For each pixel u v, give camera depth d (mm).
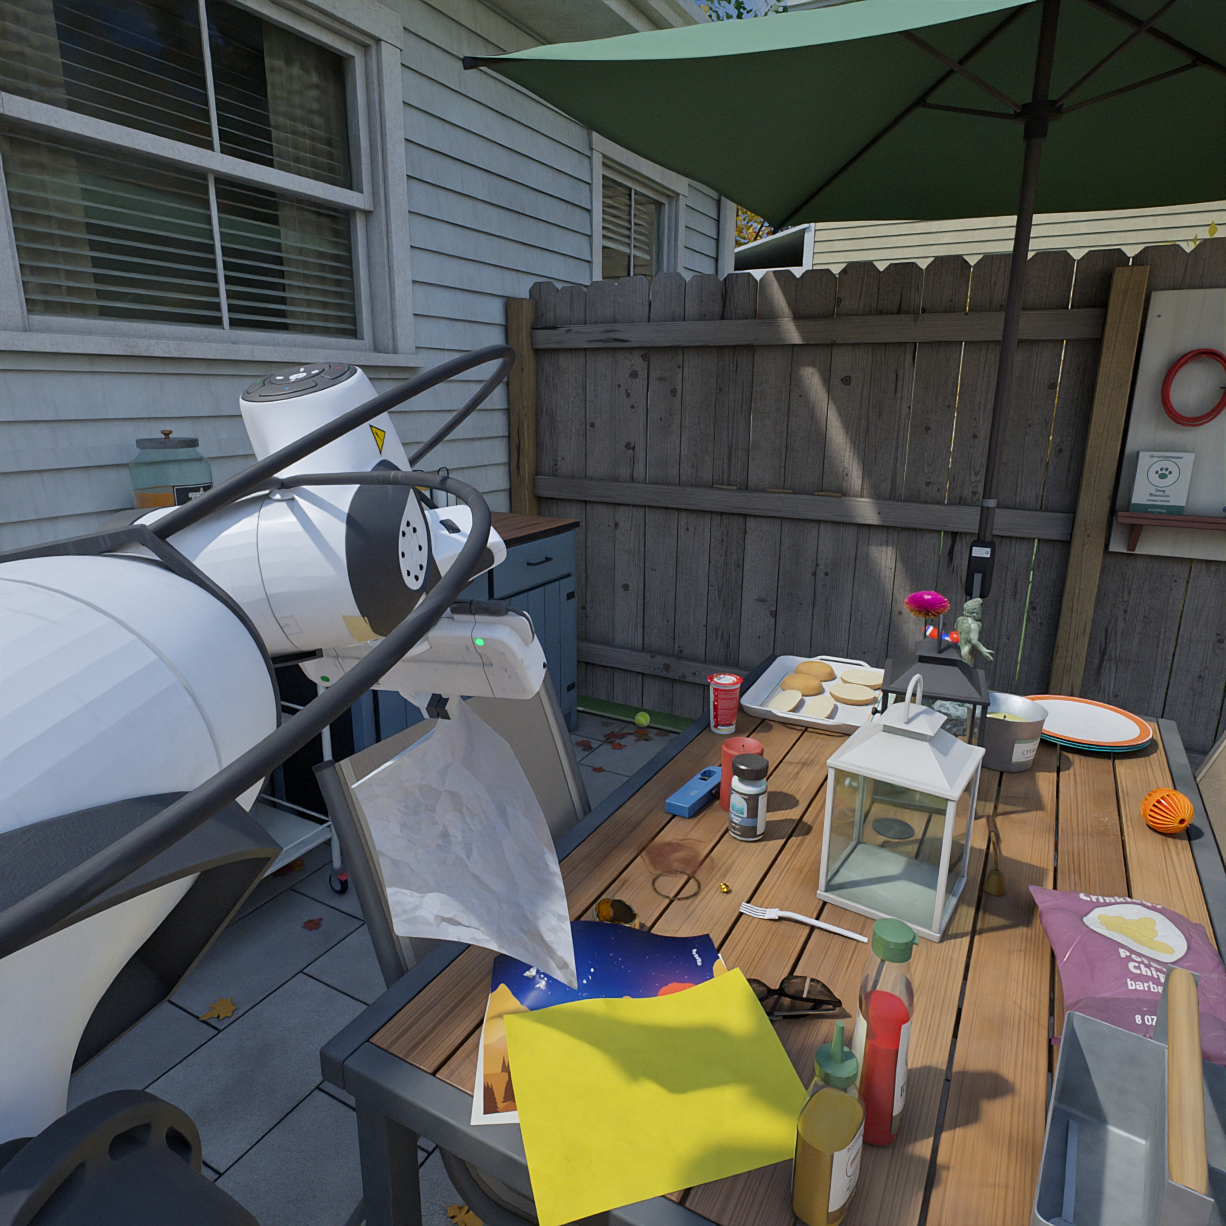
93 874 136
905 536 2860
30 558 231
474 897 784
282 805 2594
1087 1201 693
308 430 451
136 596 220
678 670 3382
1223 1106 705
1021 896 1115
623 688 3582
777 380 2960
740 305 2966
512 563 2838
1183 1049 614
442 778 750
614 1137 749
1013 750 1460
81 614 199
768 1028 855
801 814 1328
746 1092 798
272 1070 1704
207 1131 1563
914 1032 876
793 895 1112
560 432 3453
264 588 423
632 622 3485
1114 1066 750
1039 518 2610
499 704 1283
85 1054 209
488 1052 840
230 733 225
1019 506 2665
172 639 217
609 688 3618
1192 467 2372
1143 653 2584
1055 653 2628
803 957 992
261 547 421
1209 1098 710
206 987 1936
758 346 2967
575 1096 791
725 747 1318
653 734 3384
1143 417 2403
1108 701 2663
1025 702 1538
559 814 1342
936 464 2760
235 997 1905
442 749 735
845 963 982
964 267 2592
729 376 3043
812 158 2682
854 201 3051
